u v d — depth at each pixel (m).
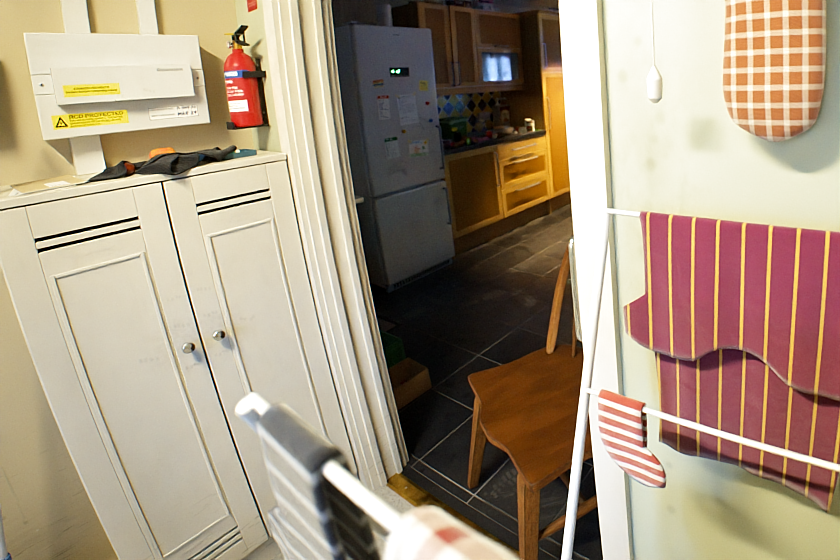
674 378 0.579
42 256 0.726
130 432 0.838
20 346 0.840
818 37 0.453
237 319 1.056
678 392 0.577
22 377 0.839
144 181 0.881
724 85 0.512
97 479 0.777
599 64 0.632
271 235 1.139
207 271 0.997
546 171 4.476
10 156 0.834
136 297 0.866
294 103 1.162
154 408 0.883
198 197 0.981
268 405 0.214
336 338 1.276
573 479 0.520
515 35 4.284
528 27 4.344
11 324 0.829
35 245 0.717
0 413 0.798
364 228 2.863
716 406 0.553
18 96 0.844
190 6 1.156
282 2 1.115
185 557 0.905
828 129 0.516
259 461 1.083
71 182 0.810
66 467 0.895
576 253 0.709
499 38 4.091
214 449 0.988
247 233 1.083
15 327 0.835
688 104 0.595
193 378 0.959
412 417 1.734
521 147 4.079
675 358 0.572
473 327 2.455
